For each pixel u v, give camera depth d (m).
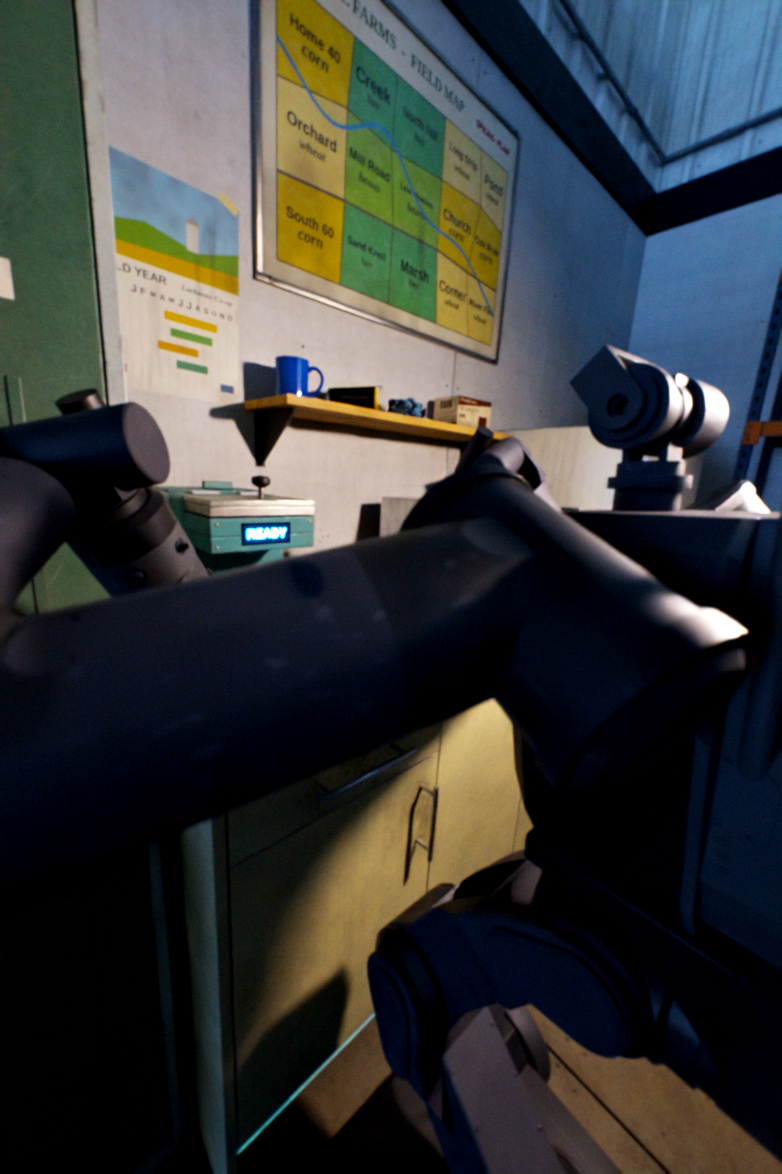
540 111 1.549
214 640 0.140
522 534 0.197
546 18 1.459
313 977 0.765
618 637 0.154
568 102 1.618
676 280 2.210
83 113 0.444
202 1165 0.808
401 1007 0.579
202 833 0.599
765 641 0.220
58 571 0.507
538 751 0.168
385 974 0.604
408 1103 0.765
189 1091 0.880
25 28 0.406
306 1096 0.904
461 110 1.316
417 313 1.364
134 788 0.127
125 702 0.127
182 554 0.414
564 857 0.408
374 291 1.245
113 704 0.126
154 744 0.128
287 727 0.143
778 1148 0.306
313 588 0.160
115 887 0.629
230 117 0.934
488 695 0.191
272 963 0.691
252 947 0.655
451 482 0.230
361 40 1.074
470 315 1.521
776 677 0.218
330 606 0.155
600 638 0.156
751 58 1.921
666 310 2.256
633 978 0.367
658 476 0.346
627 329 2.350
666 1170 0.834
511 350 1.729
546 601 0.173
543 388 1.933
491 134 1.415
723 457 2.150
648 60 1.948
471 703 0.189
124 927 0.651
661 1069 0.978
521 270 1.670
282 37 0.958
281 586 0.161
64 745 0.120
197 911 0.668
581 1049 1.005
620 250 2.131
